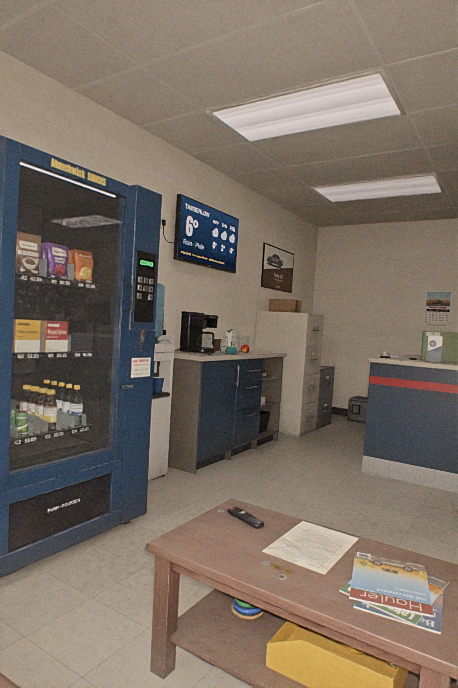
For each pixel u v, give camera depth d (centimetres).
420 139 333.4
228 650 139.1
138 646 157.7
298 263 598.5
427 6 196.8
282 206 545.9
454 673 95.8
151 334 248.0
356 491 328.3
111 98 300.3
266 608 125.1
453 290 550.8
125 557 217.6
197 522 160.7
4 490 181.9
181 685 141.4
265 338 507.3
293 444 453.2
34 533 196.5
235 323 479.3
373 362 367.0
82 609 176.0
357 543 151.4
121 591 189.8
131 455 242.1
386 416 364.5
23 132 265.5
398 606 114.8
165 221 369.3
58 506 206.2
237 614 155.5
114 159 325.2
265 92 281.4
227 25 219.2
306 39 226.3
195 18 215.3
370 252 604.6
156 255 246.2
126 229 226.7
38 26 227.0
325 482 344.3
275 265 541.7
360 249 611.7
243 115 313.1
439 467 343.5
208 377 348.2
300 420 485.7
